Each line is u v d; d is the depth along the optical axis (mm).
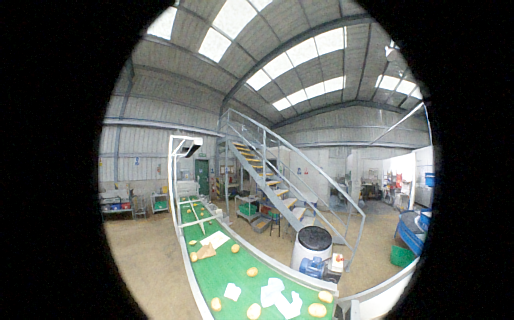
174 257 1032
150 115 1857
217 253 759
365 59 1453
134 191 1452
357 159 2717
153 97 1754
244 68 3301
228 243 944
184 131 3453
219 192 5296
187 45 1329
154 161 2324
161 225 1673
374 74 1740
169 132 2814
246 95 5132
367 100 3629
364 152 4397
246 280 535
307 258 666
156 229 1415
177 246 1324
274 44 2257
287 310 302
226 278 518
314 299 339
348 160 4464
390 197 2293
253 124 7555
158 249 948
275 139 9325
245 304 348
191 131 3766
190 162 3834
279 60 3020
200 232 1013
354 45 1252
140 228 1034
